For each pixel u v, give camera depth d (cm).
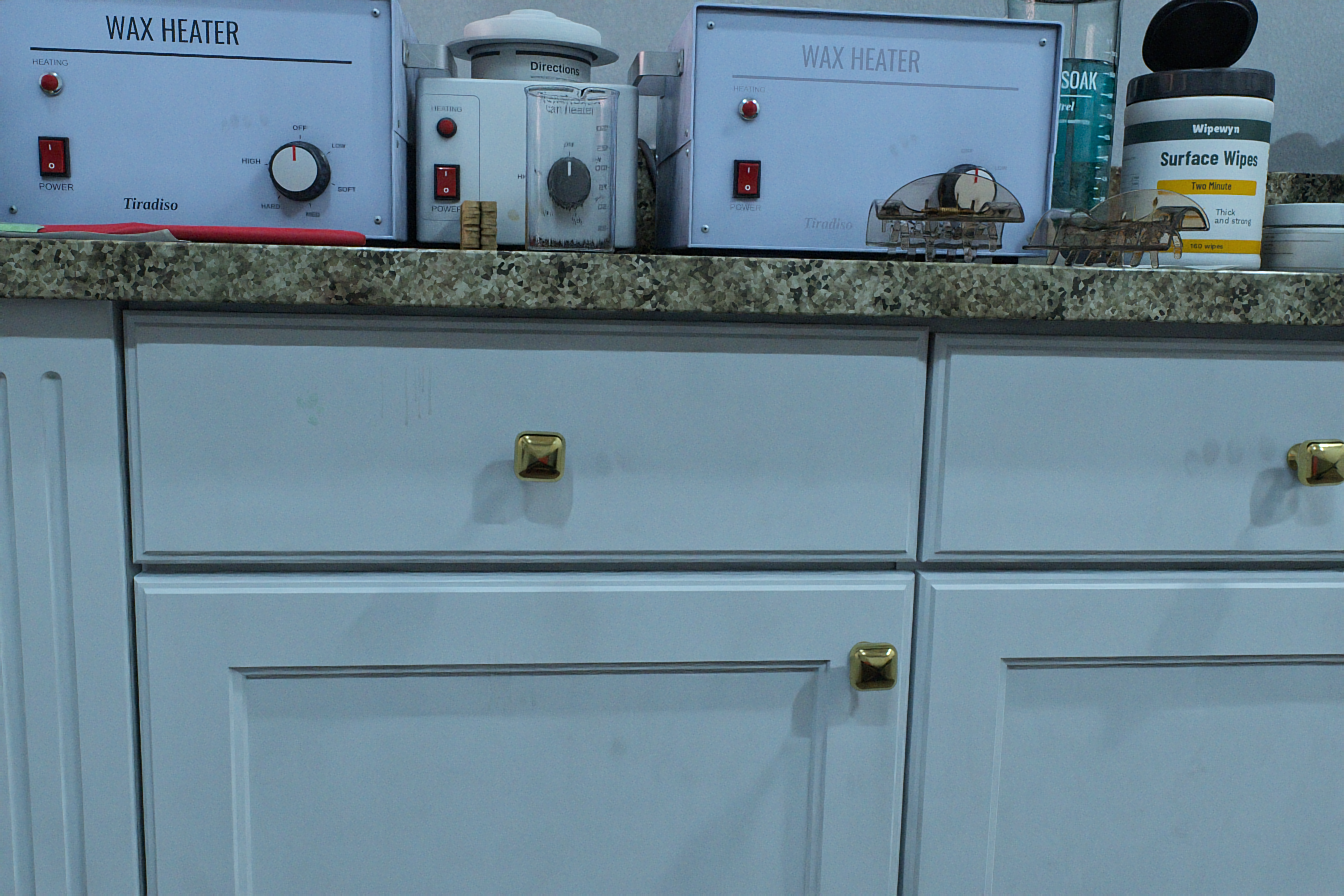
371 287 65.1
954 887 77.0
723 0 114.6
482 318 68.9
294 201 78.9
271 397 67.7
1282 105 122.2
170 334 66.6
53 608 68.0
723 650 72.9
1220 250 96.6
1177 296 70.2
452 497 69.7
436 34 112.1
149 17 76.3
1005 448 72.8
